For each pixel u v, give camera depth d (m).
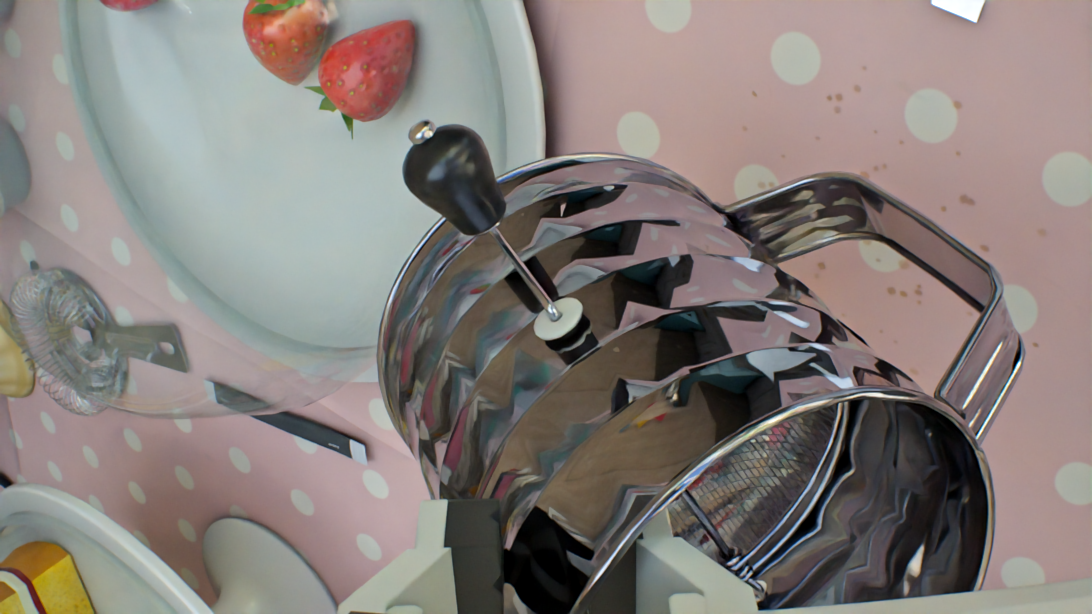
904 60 0.328
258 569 0.624
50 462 0.753
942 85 0.325
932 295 0.355
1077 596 0.163
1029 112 0.313
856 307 0.372
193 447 0.634
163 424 0.642
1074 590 0.164
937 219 0.343
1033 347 0.342
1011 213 0.328
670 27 0.366
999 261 0.337
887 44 0.329
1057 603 0.162
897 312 0.364
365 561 0.586
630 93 0.385
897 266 0.357
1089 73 0.298
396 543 0.564
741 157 0.372
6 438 0.781
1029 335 0.341
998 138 0.321
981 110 0.321
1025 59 0.307
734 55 0.358
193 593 0.491
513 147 0.404
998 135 0.321
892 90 0.334
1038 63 0.305
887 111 0.338
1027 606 0.162
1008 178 0.324
